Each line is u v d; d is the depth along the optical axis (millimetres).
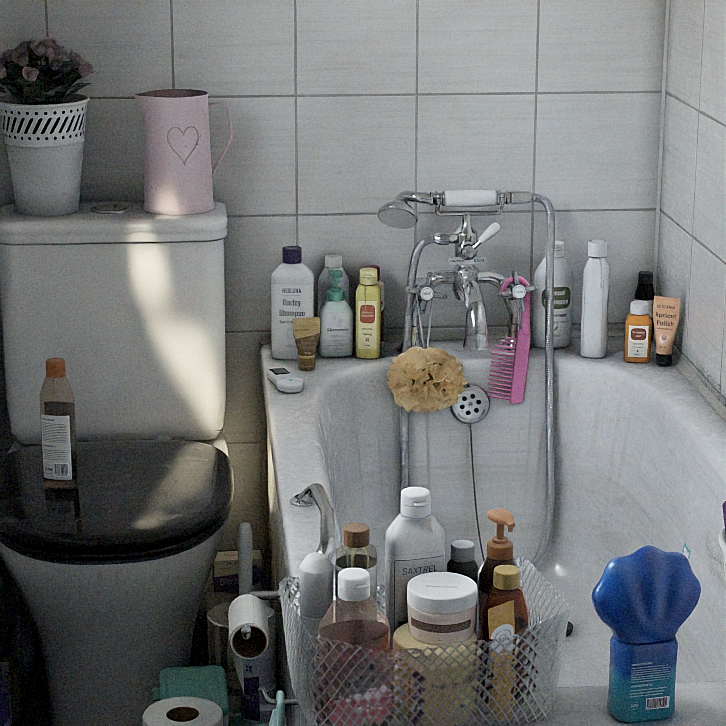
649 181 3203
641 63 3144
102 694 2765
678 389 2958
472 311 3014
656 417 2920
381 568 3132
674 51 3092
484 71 3124
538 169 3180
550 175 3185
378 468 3110
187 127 2966
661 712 1860
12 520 2623
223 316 3037
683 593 1831
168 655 2778
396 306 3226
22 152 2948
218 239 2988
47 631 2733
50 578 2613
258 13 3063
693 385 2979
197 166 2991
